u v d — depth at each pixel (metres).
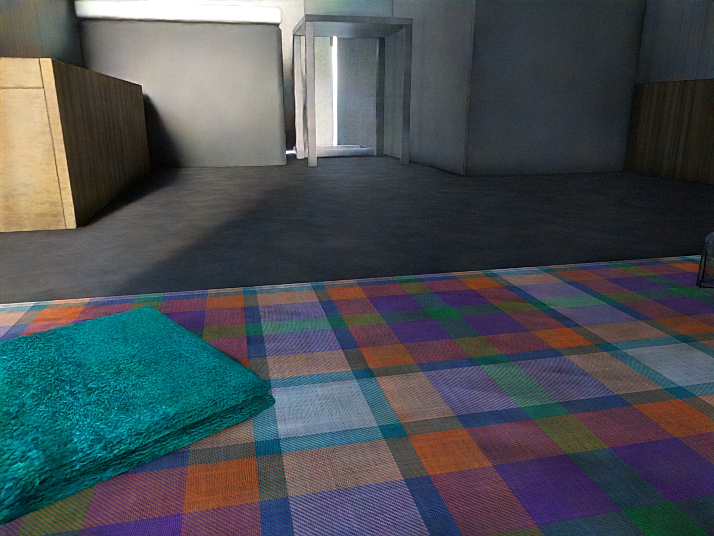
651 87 1.420
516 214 0.903
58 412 0.284
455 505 0.237
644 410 0.311
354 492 0.245
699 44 1.560
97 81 0.988
